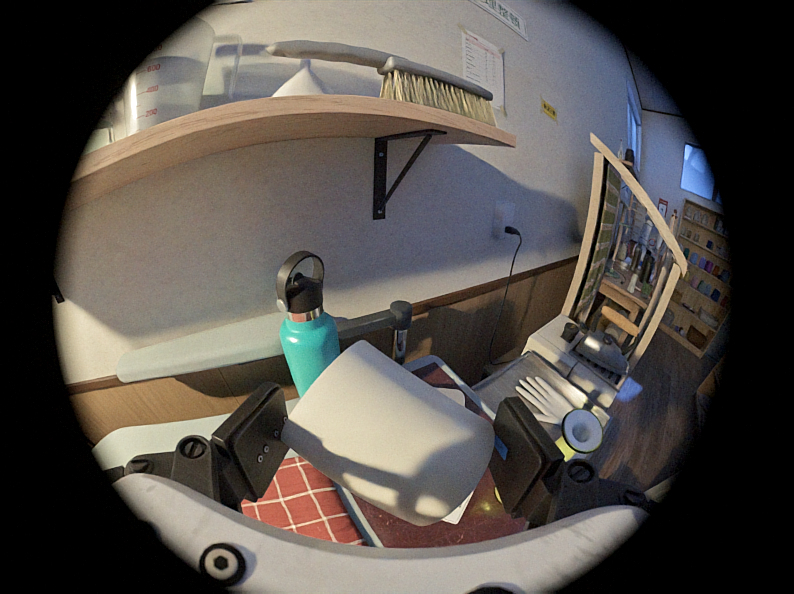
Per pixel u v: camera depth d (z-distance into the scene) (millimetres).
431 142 390
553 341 606
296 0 148
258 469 54
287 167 321
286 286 227
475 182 507
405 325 477
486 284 680
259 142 260
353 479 61
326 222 396
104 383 220
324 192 370
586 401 404
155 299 276
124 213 187
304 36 203
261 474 55
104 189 121
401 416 69
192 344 294
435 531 204
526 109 472
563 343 595
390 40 264
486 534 188
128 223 199
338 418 65
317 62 245
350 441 63
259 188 314
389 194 381
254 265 364
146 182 195
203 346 295
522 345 902
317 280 271
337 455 62
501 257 672
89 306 178
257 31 161
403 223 469
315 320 263
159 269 266
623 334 1076
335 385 70
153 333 290
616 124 854
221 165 263
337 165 358
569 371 514
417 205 466
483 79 377
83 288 162
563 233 842
